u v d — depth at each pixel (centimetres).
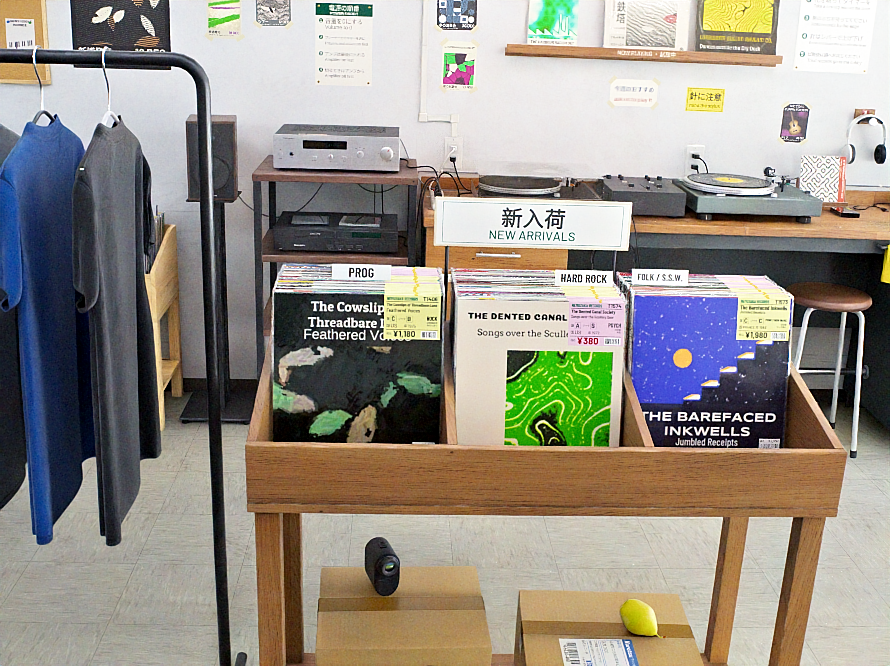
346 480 177.0
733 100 394.1
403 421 195.3
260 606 186.2
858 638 269.3
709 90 392.4
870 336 407.0
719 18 381.9
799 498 182.2
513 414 194.7
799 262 405.7
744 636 269.0
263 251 359.9
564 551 308.7
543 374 194.2
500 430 194.9
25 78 378.4
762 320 200.8
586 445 196.0
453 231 208.9
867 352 409.3
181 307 409.5
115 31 375.7
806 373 407.7
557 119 393.4
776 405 202.7
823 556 310.4
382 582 212.0
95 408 176.2
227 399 404.4
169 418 393.5
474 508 179.8
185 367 417.4
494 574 294.8
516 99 390.4
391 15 378.8
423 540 312.0
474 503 179.5
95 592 277.5
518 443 195.3
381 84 386.4
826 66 391.4
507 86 388.8
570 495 179.9
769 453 179.2
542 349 193.7
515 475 178.2
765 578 297.3
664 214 358.7
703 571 300.1
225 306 393.0
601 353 194.4
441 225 208.4
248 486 176.5
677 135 397.4
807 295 370.1
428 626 203.7
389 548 213.2
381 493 178.1
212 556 298.2
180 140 389.3
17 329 202.1
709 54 381.1
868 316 409.1
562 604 223.9
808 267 406.5
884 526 329.9
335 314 192.6
